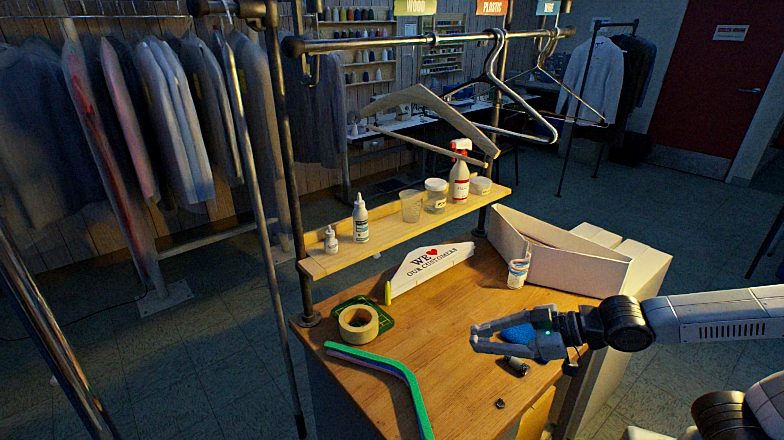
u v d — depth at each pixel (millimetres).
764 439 638
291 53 614
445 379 945
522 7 4918
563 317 688
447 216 1226
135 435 1741
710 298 607
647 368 2058
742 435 653
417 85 827
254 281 2747
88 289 2675
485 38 894
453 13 4205
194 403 1884
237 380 2001
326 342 1015
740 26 3845
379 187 3936
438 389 920
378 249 1068
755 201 3879
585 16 4912
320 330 1094
